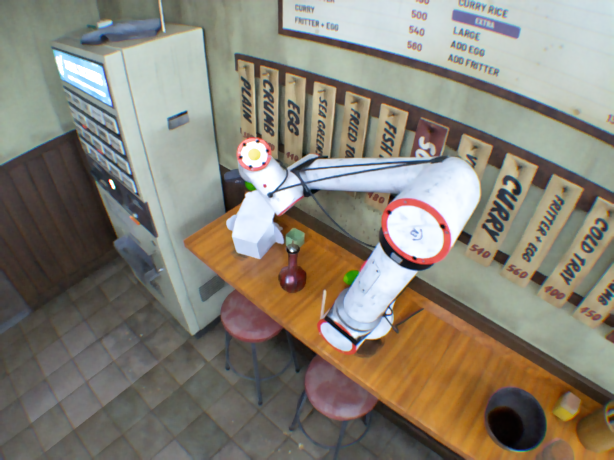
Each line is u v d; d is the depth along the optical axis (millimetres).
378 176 726
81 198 2053
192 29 1089
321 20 813
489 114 678
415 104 787
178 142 1270
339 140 1004
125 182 1293
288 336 1614
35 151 1675
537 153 645
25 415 1567
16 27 1315
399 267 613
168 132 1215
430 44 672
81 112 1314
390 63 773
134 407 1681
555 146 610
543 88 561
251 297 1132
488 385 893
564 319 767
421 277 1055
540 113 601
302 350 1911
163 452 1522
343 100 900
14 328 1966
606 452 717
